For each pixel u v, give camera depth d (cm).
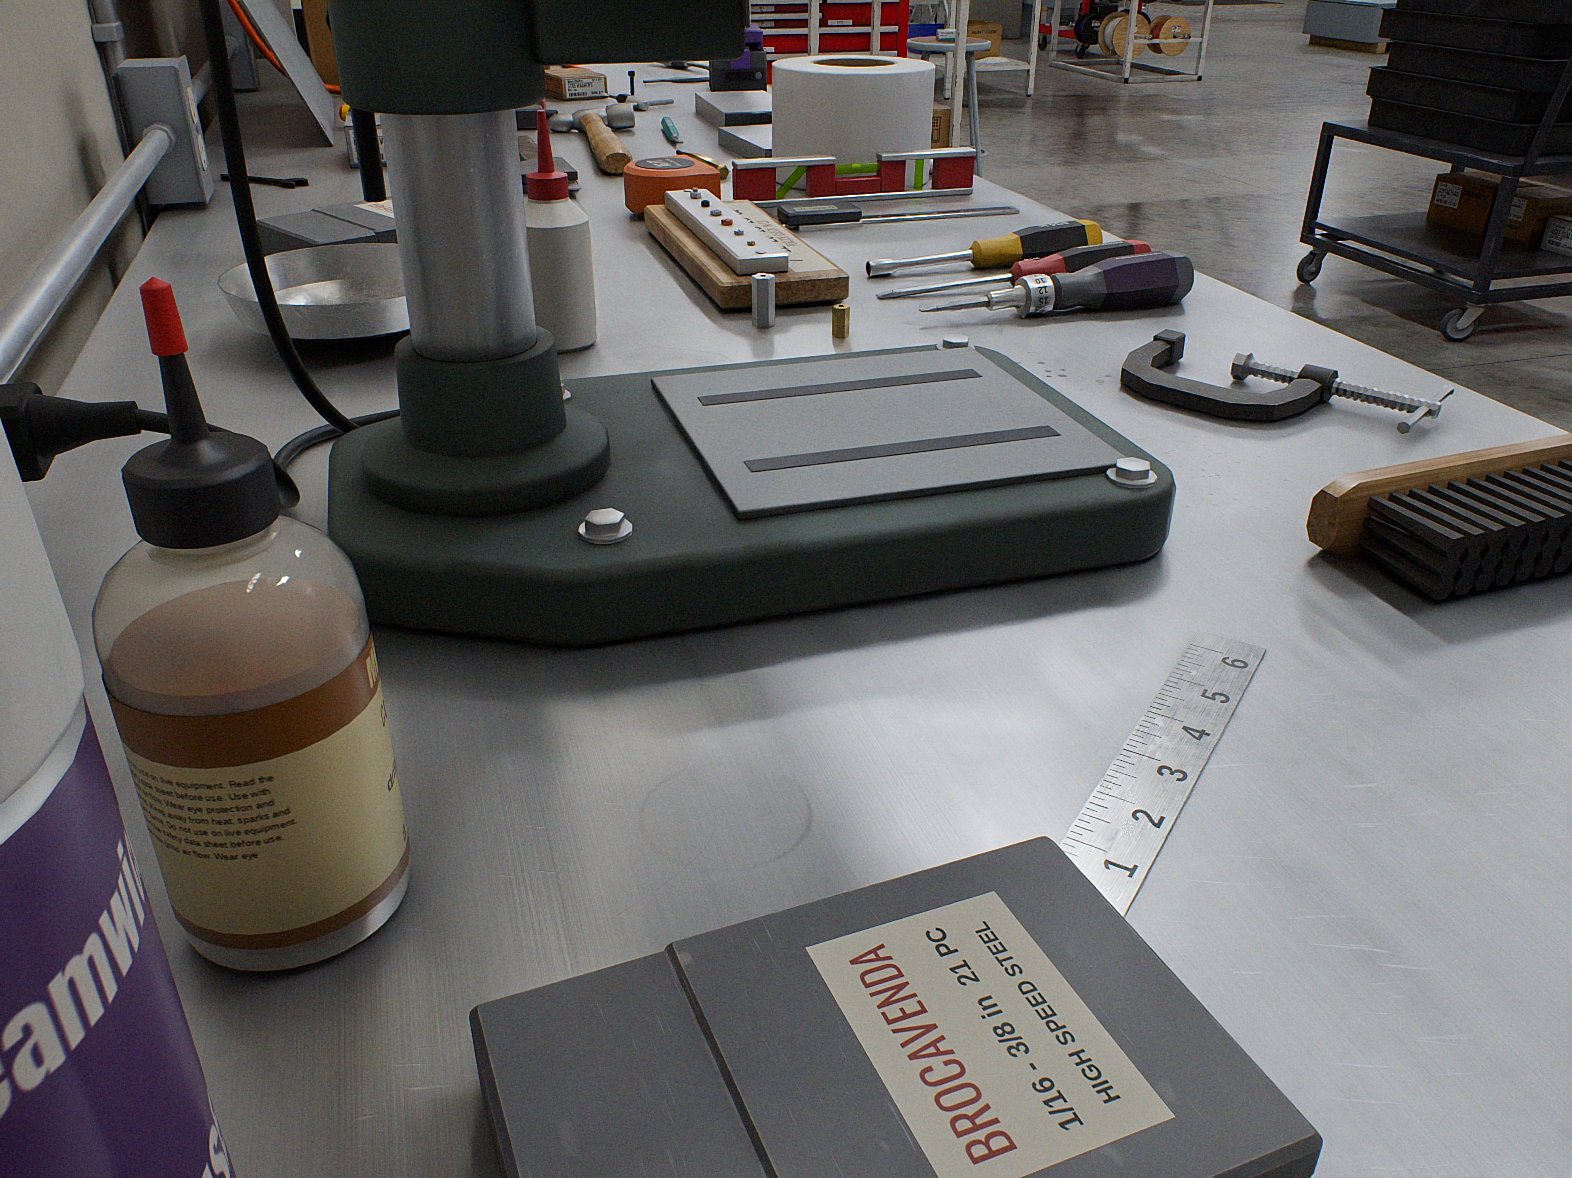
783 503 48.3
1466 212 407.0
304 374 54.1
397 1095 28.6
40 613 11.6
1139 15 912.8
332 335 72.5
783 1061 26.1
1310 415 67.1
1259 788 38.7
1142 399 69.1
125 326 79.9
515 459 48.7
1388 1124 28.1
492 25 41.9
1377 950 32.7
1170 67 999.8
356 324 72.4
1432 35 374.7
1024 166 620.1
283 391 69.5
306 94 139.7
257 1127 27.9
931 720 41.9
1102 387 70.8
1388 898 34.5
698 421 55.9
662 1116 25.1
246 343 77.0
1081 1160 24.1
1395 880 35.1
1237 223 511.6
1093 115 770.8
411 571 45.2
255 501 28.0
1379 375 72.8
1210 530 54.7
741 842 36.4
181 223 105.3
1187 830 36.9
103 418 42.6
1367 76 953.9
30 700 11.3
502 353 48.0
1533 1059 29.7
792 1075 25.8
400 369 48.5
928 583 48.8
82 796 12.3
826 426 55.4
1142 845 36.2
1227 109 796.3
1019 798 38.2
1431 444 63.5
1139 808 37.6
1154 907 34.1
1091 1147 24.3
